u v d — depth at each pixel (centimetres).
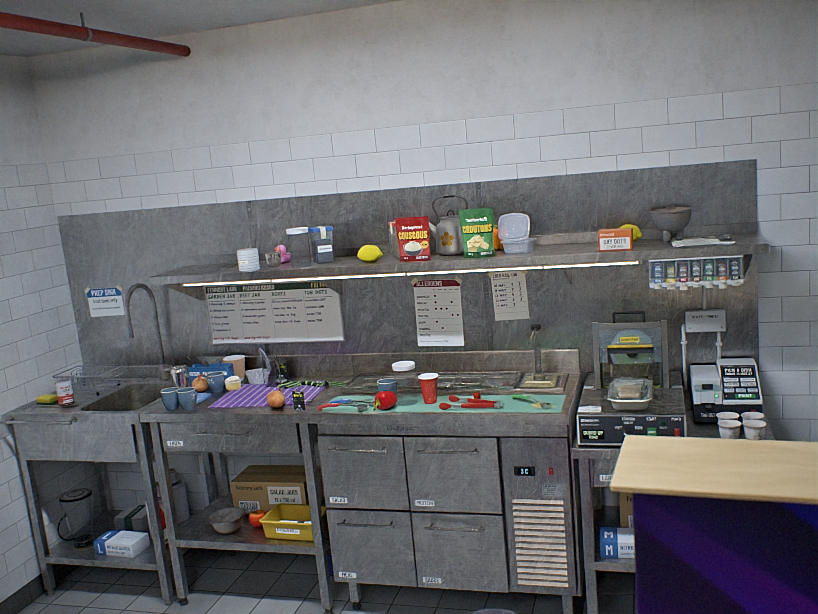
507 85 331.0
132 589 383.3
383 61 343.0
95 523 412.4
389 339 367.5
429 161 346.3
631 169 323.9
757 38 302.7
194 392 343.3
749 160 311.4
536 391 324.0
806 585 199.6
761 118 307.8
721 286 291.7
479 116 336.7
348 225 361.7
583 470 300.0
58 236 405.7
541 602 340.4
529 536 312.4
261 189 370.4
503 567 316.9
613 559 306.6
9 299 373.5
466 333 356.9
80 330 413.2
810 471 206.8
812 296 315.6
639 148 322.0
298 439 331.3
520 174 336.9
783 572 200.9
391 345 367.8
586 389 321.1
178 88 371.5
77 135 391.1
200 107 370.4
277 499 368.9
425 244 322.6
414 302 360.6
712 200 318.0
